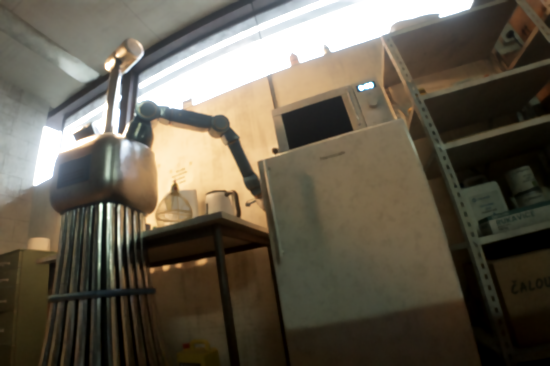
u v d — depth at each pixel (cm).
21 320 139.7
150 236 100.4
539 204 81.3
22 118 282.4
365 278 77.2
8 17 206.8
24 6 203.0
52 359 67.5
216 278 164.4
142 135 106.2
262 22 262.6
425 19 161.9
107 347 70.2
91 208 85.8
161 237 103.1
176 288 172.8
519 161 119.2
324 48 187.8
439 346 64.7
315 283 82.1
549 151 114.6
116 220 90.0
